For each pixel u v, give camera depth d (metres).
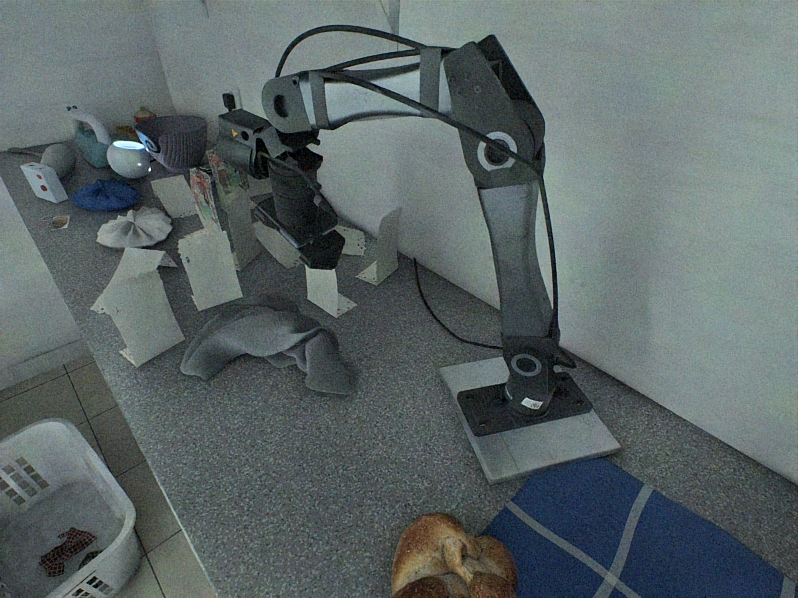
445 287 0.860
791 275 0.461
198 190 0.919
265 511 0.492
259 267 0.891
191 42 1.307
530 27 0.552
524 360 0.523
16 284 1.586
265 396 0.624
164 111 1.647
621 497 0.521
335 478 0.527
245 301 0.799
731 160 0.458
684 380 0.600
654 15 0.454
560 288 0.689
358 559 0.455
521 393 0.558
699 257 0.520
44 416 1.627
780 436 0.538
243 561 0.450
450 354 0.708
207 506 0.494
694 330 0.561
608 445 0.561
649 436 0.594
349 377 0.651
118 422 1.619
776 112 0.416
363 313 0.784
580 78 0.534
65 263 0.876
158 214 0.981
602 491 0.526
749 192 0.458
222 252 0.737
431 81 0.378
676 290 0.557
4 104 1.331
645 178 0.527
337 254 0.654
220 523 0.479
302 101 0.448
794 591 0.446
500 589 0.377
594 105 0.535
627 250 0.582
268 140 0.499
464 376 0.648
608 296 0.632
